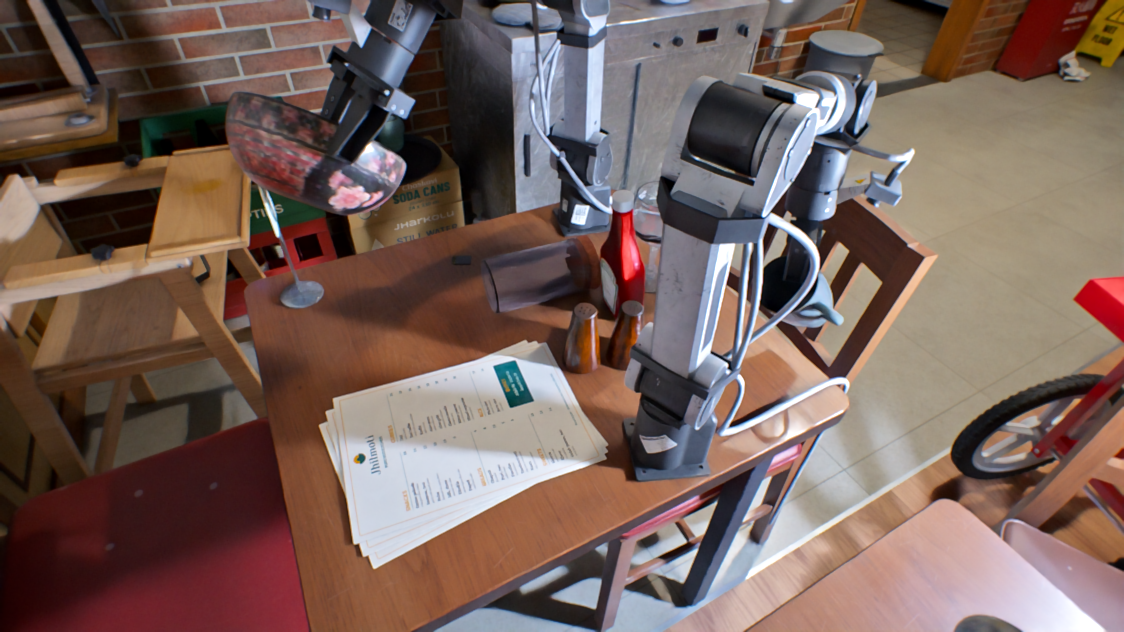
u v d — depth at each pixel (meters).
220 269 1.275
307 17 1.794
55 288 0.967
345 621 0.563
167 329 1.136
